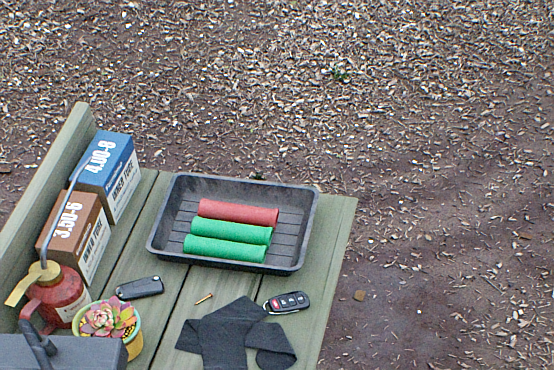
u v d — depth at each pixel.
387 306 1.864
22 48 2.528
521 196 2.078
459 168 2.152
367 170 2.161
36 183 0.864
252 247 0.911
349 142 2.237
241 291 0.918
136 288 0.909
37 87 2.401
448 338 1.801
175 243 0.966
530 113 2.270
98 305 0.802
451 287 1.899
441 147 2.204
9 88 2.411
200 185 1.003
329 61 2.466
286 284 0.924
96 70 2.469
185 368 0.851
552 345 1.786
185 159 2.213
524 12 2.540
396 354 1.776
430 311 1.852
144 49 2.524
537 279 1.903
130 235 0.981
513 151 2.183
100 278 0.935
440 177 2.134
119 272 0.942
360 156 2.194
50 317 0.855
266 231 0.924
